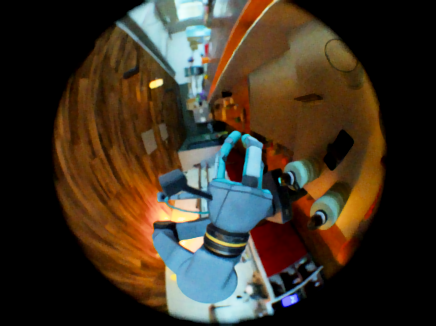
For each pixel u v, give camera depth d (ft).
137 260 1.364
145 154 5.261
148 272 1.272
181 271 0.187
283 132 1.434
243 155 11.460
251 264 2.860
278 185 1.368
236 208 0.284
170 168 9.248
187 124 18.809
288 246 2.371
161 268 2.236
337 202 0.222
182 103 16.856
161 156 7.653
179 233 0.883
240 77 2.359
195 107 17.048
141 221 3.208
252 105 2.307
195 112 16.073
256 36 0.528
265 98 1.682
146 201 4.300
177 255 0.322
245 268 2.808
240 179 7.735
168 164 8.914
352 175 0.217
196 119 16.627
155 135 6.907
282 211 1.174
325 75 0.266
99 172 1.618
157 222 0.861
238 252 0.233
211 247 0.248
